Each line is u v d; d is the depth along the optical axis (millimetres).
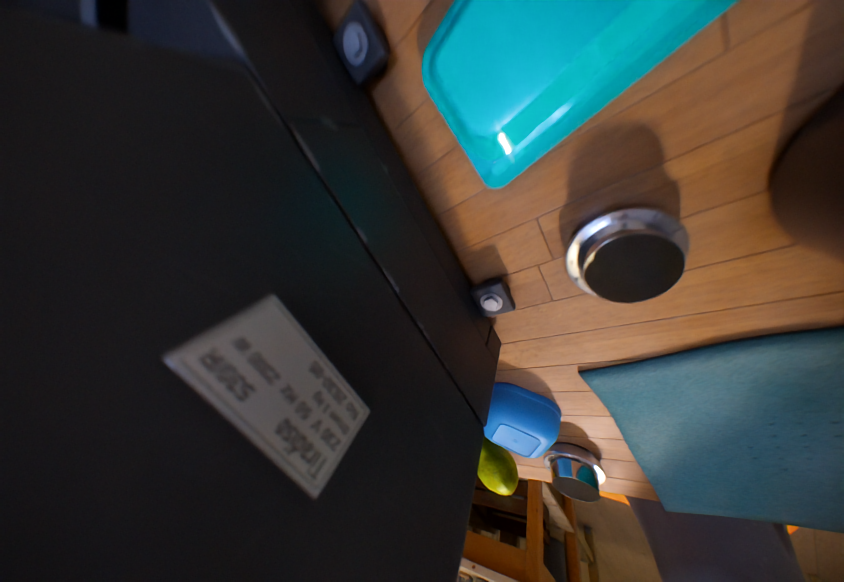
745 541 360
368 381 119
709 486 269
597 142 167
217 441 71
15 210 56
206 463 68
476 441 177
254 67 120
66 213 62
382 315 139
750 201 153
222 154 96
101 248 65
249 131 108
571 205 192
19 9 66
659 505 432
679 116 147
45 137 63
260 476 76
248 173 102
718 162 150
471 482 158
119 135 74
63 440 53
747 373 198
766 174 145
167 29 127
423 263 192
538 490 1264
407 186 208
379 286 144
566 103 153
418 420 137
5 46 62
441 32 161
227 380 76
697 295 189
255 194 102
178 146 85
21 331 53
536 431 283
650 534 434
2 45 62
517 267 236
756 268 167
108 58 77
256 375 82
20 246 55
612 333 231
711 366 206
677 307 198
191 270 78
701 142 149
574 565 1388
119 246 67
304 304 105
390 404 125
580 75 142
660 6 120
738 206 156
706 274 180
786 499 240
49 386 53
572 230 201
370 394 117
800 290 164
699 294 188
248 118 110
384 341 135
